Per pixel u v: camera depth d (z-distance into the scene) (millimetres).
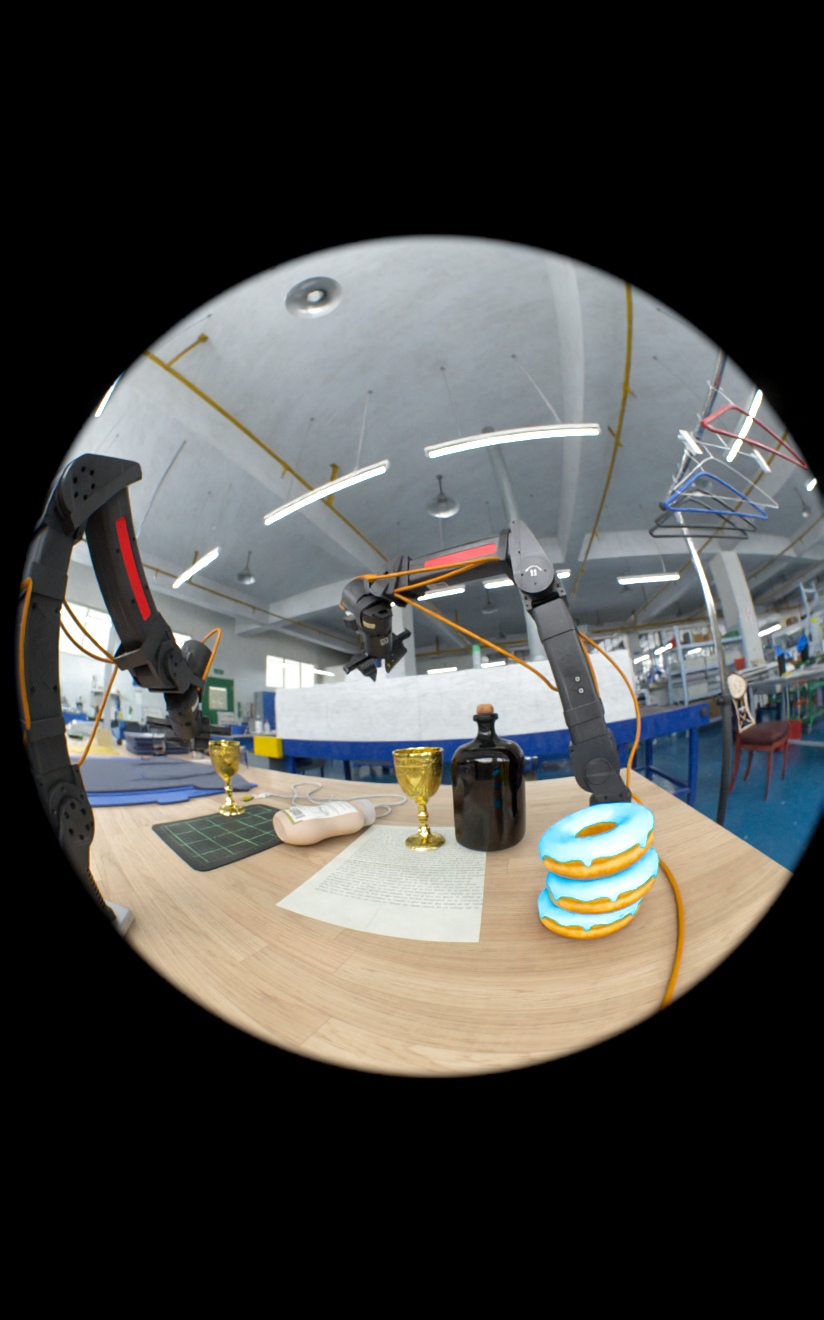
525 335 1379
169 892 139
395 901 235
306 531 3609
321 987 95
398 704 2158
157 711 3450
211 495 2947
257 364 1345
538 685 1878
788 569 4323
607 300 525
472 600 8475
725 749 476
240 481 2361
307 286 540
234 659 7563
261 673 8612
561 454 3034
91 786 265
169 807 382
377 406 2303
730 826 892
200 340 683
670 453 2468
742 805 1008
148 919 77
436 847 372
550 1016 59
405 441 2881
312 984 96
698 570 570
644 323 722
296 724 2432
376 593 501
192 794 494
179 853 228
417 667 13958
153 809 340
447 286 879
